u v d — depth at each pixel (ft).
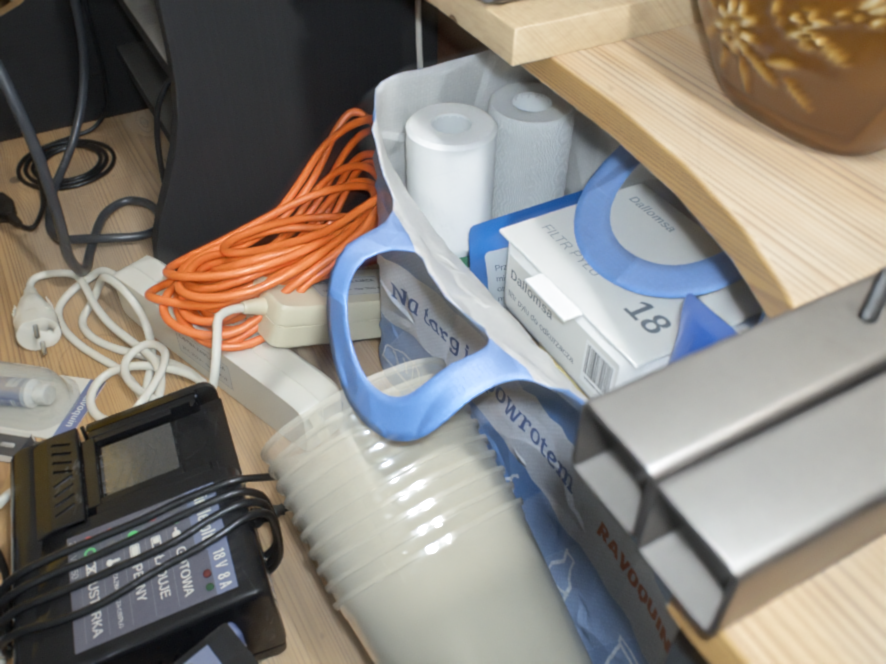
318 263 2.174
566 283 1.547
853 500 0.638
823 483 0.649
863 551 0.717
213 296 2.092
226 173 2.480
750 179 1.147
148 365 2.330
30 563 1.664
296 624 1.829
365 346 2.475
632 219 1.700
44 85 3.255
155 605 1.583
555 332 1.611
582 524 1.685
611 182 1.679
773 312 1.003
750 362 0.746
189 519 1.714
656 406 0.706
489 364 1.265
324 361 2.427
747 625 0.666
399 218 1.544
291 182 2.613
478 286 1.645
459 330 1.951
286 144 2.520
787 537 0.614
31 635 1.574
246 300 2.131
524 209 1.809
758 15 1.133
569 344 1.577
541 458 1.785
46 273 2.652
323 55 2.398
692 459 0.672
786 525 0.620
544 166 1.901
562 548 1.757
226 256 2.357
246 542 1.661
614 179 1.679
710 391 0.720
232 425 2.245
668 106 1.298
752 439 0.684
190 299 2.117
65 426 2.231
